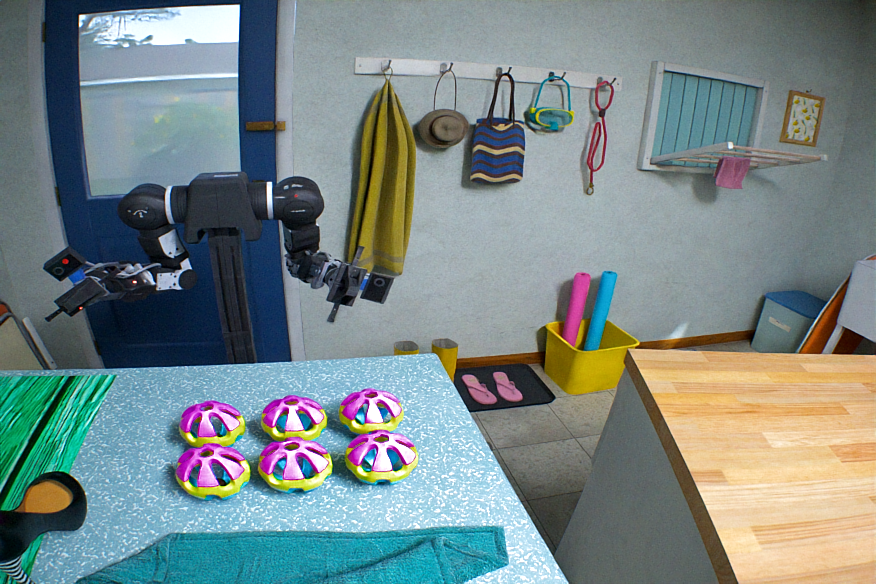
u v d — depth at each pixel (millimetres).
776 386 797
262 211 1032
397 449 577
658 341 2642
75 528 454
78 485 500
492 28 1723
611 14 1777
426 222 2043
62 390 732
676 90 1981
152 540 472
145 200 948
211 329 2072
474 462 652
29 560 403
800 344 2389
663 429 707
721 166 1940
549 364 2352
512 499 584
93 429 650
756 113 2096
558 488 1642
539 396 2213
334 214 1944
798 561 428
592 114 1970
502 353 2443
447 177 1972
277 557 470
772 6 1874
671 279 2467
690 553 530
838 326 1917
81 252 1785
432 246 2098
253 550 474
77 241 1762
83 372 794
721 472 589
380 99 1682
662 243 2349
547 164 2035
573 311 2214
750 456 618
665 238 2339
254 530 509
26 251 1711
